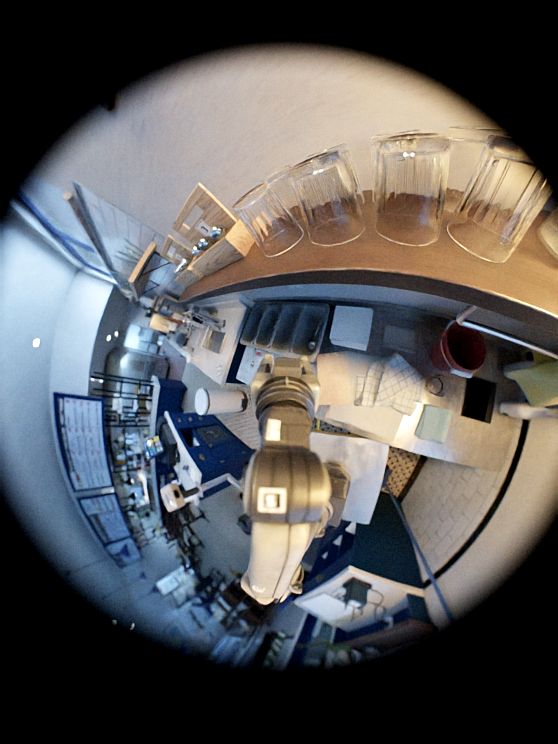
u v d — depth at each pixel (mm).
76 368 831
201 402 1442
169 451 1075
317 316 696
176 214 250
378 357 517
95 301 973
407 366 430
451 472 352
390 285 114
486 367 231
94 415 1064
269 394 124
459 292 65
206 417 2028
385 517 504
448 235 61
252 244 247
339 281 146
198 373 2951
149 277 820
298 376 146
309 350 690
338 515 304
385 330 521
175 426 1410
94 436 997
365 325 489
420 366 414
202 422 1829
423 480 557
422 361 412
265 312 786
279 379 139
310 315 700
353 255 120
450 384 325
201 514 1907
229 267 269
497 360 197
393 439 404
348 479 459
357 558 242
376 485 415
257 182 169
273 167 131
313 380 161
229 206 241
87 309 883
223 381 1013
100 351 1492
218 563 1278
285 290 673
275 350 682
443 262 67
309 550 843
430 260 75
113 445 2204
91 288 851
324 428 1352
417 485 586
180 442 1173
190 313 829
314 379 164
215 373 1063
